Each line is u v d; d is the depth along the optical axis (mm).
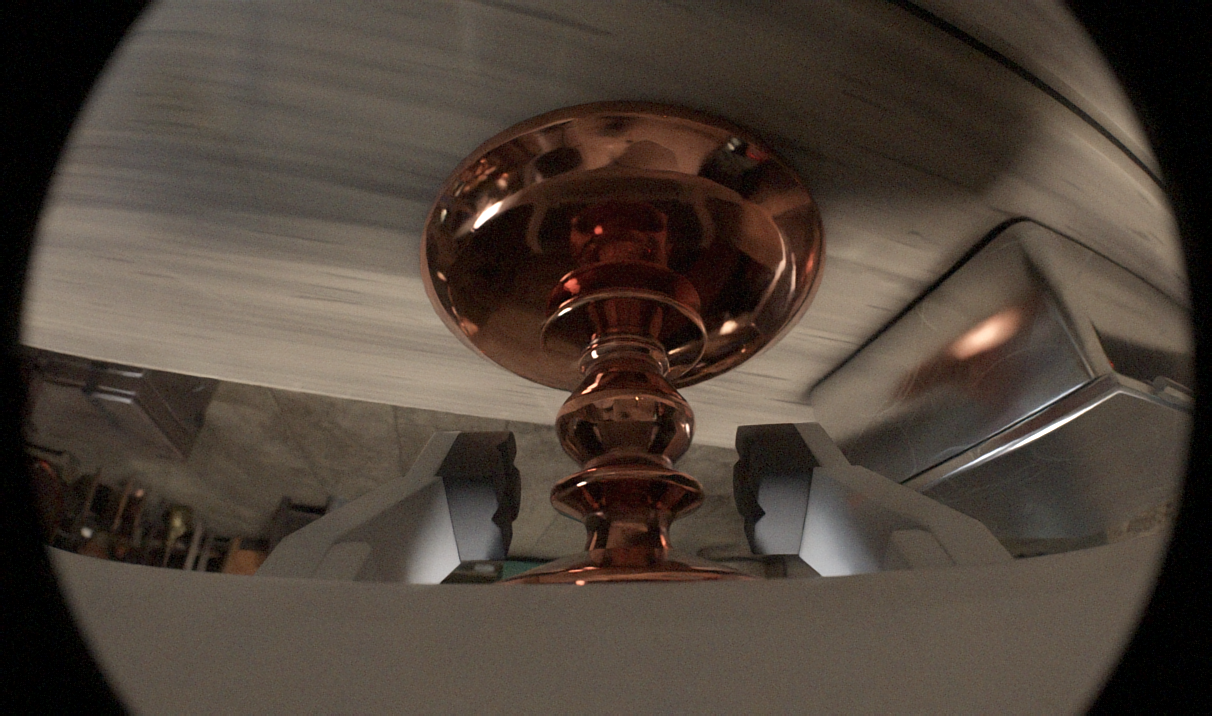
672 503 96
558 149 93
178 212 109
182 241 117
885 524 68
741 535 3668
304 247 121
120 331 148
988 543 58
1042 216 111
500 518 87
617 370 107
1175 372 101
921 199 109
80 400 1058
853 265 127
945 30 81
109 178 99
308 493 2910
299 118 92
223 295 135
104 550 2527
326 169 102
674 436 102
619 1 77
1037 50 78
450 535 84
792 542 85
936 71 84
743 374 172
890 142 97
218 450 2394
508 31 80
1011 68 87
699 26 80
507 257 108
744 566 3788
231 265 125
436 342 155
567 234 102
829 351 160
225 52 79
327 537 65
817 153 100
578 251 105
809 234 111
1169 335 112
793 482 80
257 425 2145
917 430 130
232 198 107
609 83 88
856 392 155
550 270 110
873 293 136
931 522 63
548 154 93
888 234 118
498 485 84
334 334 151
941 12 77
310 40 79
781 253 110
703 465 2519
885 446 140
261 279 130
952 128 94
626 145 92
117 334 149
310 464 2520
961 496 130
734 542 3844
